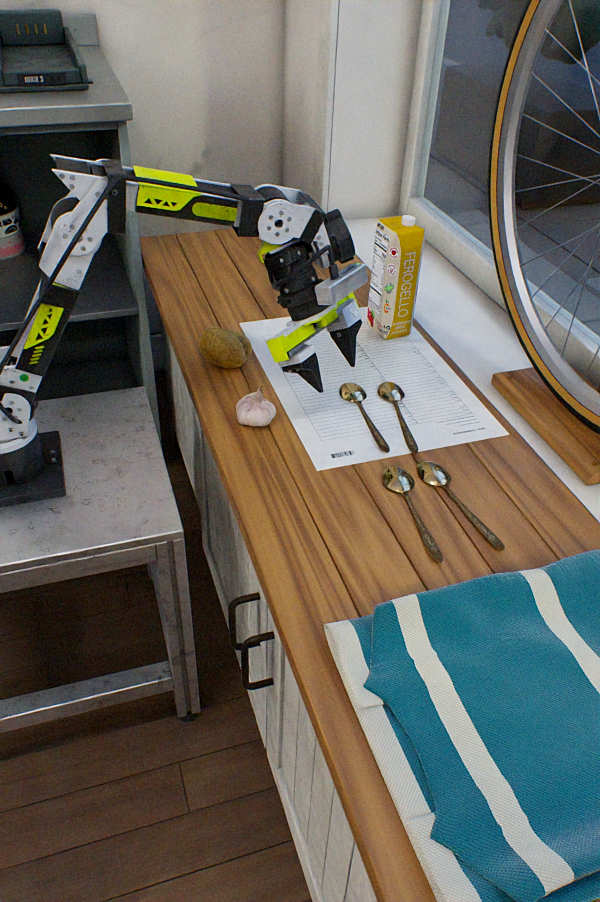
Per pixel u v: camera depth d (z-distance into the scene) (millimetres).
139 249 1447
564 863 567
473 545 890
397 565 860
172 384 1683
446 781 649
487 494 964
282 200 919
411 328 1276
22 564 956
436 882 577
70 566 986
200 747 1259
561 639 759
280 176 1942
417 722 694
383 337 1263
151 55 1674
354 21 1439
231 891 1084
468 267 1463
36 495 1035
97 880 1089
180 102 1754
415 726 691
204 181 930
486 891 569
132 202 866
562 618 783
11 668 1367
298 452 1018
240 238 1587
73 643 1416
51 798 1183
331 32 1438
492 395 1148
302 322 1000
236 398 1115
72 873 1096
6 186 1637
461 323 1327
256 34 1717
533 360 1126
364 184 1654
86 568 997
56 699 1167
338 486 965
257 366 1188
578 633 771
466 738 681
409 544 887
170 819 1163
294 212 926
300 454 1015
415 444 1034
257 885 1092
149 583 1539
